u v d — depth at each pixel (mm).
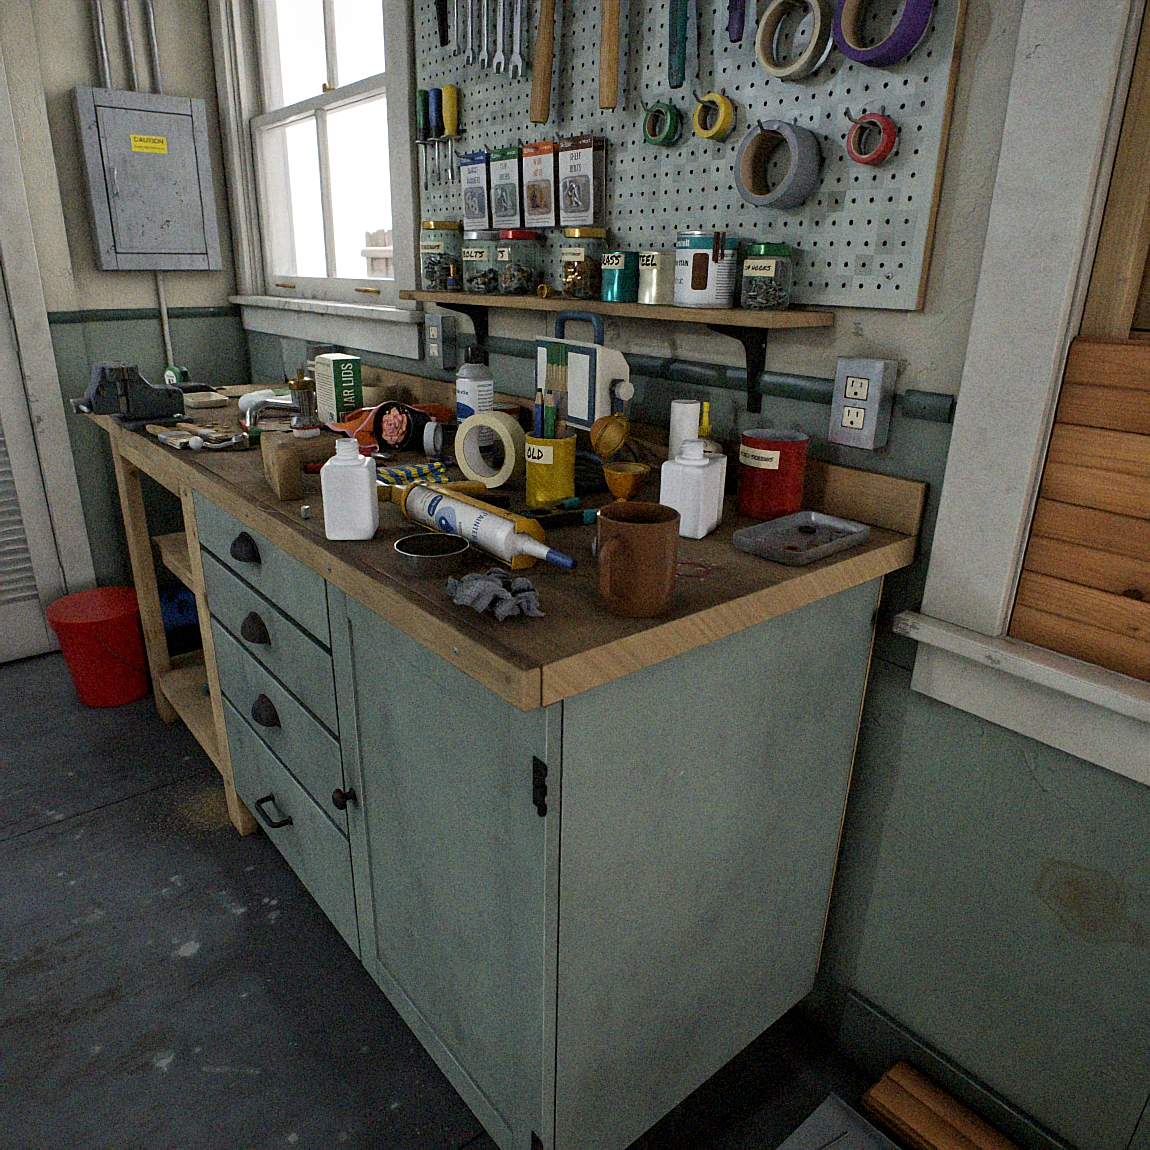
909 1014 1249
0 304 2339
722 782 992
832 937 1339
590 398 1228
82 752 2157
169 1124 1220
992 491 973
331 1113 1245
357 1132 1218
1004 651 975
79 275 2500
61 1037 1354
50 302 2414
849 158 1019
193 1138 1201
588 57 1321
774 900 1172
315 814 1385
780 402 1203
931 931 1188
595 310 1270
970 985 1155
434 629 797
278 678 1417
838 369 1077
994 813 1075
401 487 1084
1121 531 892
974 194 936
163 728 2279
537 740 787
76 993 1439
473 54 1511
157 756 2149
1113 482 888
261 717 1437
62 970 1486
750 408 1235
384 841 1176
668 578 797
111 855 1783
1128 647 910
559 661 711
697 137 1190
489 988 1005
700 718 923
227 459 1416
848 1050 1341
